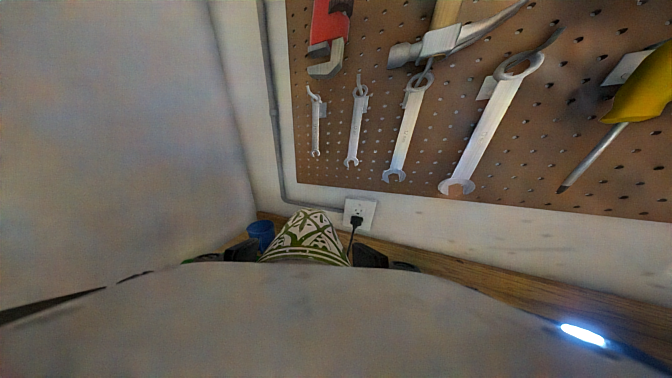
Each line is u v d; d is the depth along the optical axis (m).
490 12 0.163
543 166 0.195
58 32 0.181
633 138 0.159
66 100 0.193
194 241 0.380
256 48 0.305
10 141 0.168
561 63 0.160
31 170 0.182
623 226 0.197
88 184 0.221
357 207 0.344
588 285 0.239
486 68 0.181
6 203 0.173
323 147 0.320
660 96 0.124
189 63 0.302
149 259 0.303
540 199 0.210
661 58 0.120
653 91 0.125
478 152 0.193
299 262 0.151
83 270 0.231
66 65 0.189
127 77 0.235
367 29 0.211
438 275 0.324
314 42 0.211
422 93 0.194
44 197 0.192
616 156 0.168
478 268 0.283
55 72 0.184
